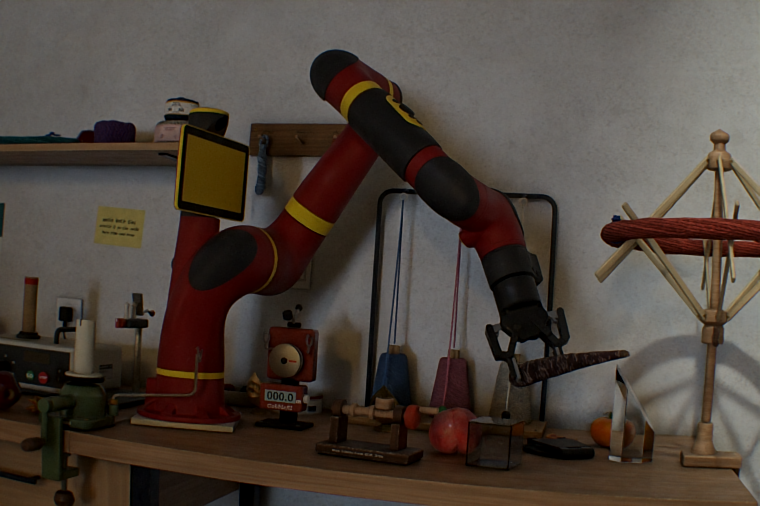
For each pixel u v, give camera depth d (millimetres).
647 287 1970
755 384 1899
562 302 2013
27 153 2121
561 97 2038
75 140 2168
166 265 2244
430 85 2112
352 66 1656
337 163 1823
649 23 1999
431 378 2072
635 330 1971
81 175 2321
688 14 1978
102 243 2291
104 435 1485
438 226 2088
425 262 2091
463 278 2068
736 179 1935
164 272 2244
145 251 2261
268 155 2182
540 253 2031
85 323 1569
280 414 1807
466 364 1966
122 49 2315
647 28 1999
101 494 1583
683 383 1938
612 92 2011
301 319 2152
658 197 1975
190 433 1602
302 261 1855
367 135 1574
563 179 2028
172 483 1737
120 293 2272
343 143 1832
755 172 1925
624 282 1983
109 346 1999
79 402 1537
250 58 2224
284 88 2197
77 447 1480
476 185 1470
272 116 2200
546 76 2049
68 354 1838
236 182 1829
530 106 2054
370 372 2068
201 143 1694
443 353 2069
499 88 2073
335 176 1822
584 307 2001
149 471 1564
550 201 1994
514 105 2063
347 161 1820
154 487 1579
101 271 2289
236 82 2228
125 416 1724
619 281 1986
